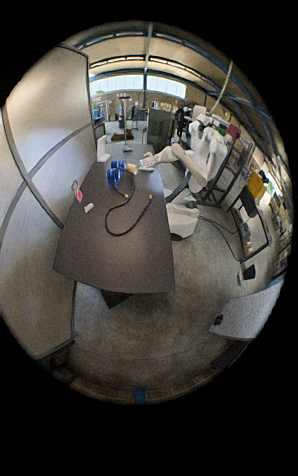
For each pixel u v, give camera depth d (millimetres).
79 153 844
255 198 692
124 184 822
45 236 475
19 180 214
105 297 883
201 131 489
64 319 449
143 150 1233
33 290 246
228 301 567
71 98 411
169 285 425
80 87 430
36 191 366
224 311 542
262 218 495
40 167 367
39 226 418
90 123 876
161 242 559
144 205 704
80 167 918
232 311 352
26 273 231
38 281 322
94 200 723
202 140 483
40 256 398
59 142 493
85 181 855
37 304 229
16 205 210
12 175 151
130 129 3364
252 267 625
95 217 641
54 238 580
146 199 736
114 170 758
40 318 190
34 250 348
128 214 660
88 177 889
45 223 481
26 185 272
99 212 664
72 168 774
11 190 161
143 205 704
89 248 524
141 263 494
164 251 529
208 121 363
